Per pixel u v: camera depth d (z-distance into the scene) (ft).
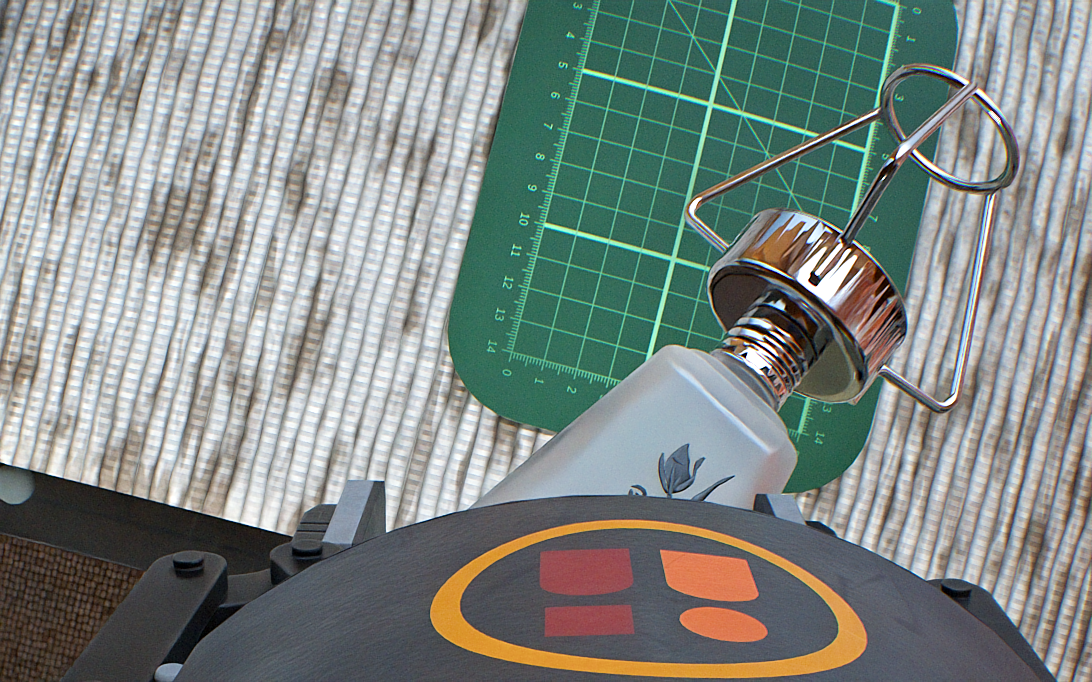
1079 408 1.337
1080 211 1.307
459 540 0.280
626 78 1.341
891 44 1.300
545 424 1.402
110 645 0.664
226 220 1.417
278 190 1.406
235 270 1.423
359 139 1.389
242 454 1.449
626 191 1.358
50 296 1.449
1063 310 1.325
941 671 0.231
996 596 1.376
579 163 1.359
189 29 1.391
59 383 1.461
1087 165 1.298
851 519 1.385
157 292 1.436
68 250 1.440
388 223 1.398
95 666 0.644
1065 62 1.284
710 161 1.343
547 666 0.215
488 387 1.403
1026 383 1.341
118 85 1.408
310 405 1.434
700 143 1.342
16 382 1.466
